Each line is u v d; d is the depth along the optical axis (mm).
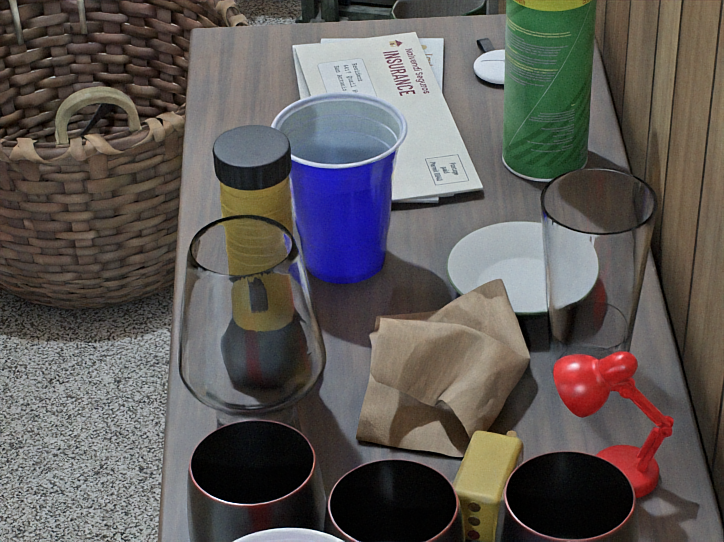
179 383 1263
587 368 1122
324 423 1228
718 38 1142
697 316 1253
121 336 2510
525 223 1349
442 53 1567
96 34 2700
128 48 2707
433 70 1547
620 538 1036
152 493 2276
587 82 1388
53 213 2376
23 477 2305
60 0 2668
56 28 2689
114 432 2363
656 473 1168
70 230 2398
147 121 2317
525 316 1275
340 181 1269
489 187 1427
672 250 1335
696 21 1208
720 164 1154
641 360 1265
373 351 1272
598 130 1481
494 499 1112
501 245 1345
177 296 1337
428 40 1584
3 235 2425
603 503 1100
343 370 1268
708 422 1232
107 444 2346
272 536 989
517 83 1384
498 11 2614
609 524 1107
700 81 1205
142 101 2751
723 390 1178
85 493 2280
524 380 1254
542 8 1332
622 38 1517
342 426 1225
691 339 1278
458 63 1566
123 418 2383
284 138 1157
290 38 1606
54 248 2420
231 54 1589
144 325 2526
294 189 1298
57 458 2330
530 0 1332
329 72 1545
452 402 1190
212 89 1548
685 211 1278
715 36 1151
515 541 1045
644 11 1406
